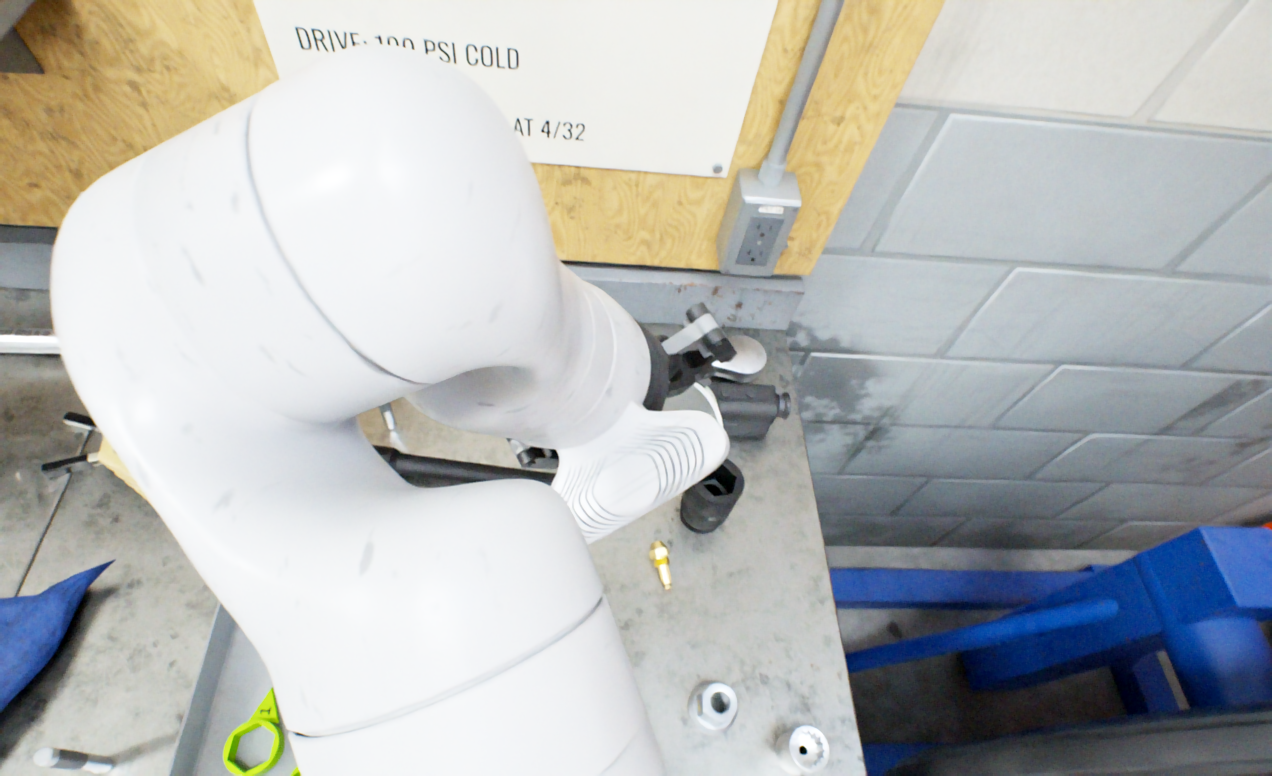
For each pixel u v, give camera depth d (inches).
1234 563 38.11
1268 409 46.98
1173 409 46.63
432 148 4.66
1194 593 39.29
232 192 4.72
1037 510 61.73
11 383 29.34
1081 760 27.28
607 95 24.44
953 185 29.57
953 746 34.47
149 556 26.19
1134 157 28.55
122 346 5.01
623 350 10.63
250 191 4.70
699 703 24.89
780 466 31.63
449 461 28.72
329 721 4.66
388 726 4.55
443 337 5.22
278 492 5.41
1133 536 68.07
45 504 26.78
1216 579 38.04
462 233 4.82
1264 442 51.28
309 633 4.72
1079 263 33.99
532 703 4.78
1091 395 44.80
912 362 41.03
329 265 4.71
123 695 23.61
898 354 40.42
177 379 5.15
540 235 5.57
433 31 22.32
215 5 21.55
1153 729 26.42
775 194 26.63
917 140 27.62
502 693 4.70
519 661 4.88
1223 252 33.59
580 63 23.39
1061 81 25.55
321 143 4.56
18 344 29.08
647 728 5.70
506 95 24.34
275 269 4.75
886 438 49.29
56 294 5.15
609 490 11.28
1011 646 54.49
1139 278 35.09
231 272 4.78
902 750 56.27
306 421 5.87
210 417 5.32
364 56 4.85
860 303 36.26
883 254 33.21
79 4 21.42
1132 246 33.06
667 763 24.47
